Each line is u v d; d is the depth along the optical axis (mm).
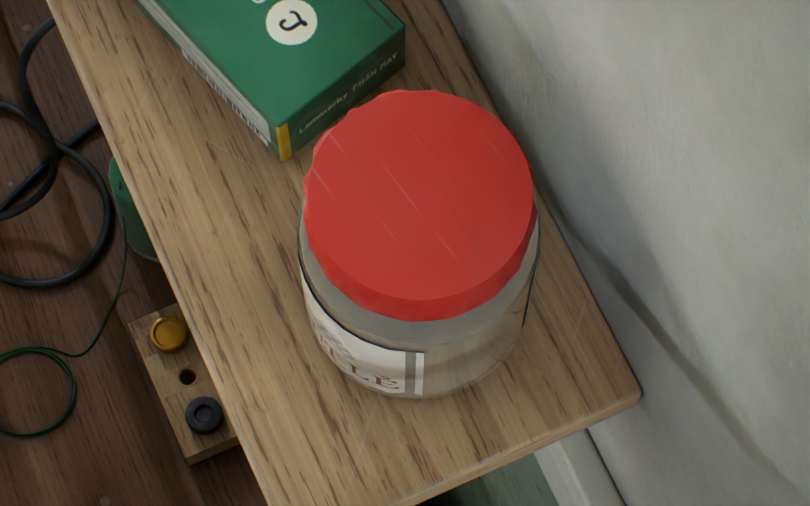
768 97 419
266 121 643
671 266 547
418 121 564
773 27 399
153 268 1288
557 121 603
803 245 436
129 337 1271
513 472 980
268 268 654
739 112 440
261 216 660
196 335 646
